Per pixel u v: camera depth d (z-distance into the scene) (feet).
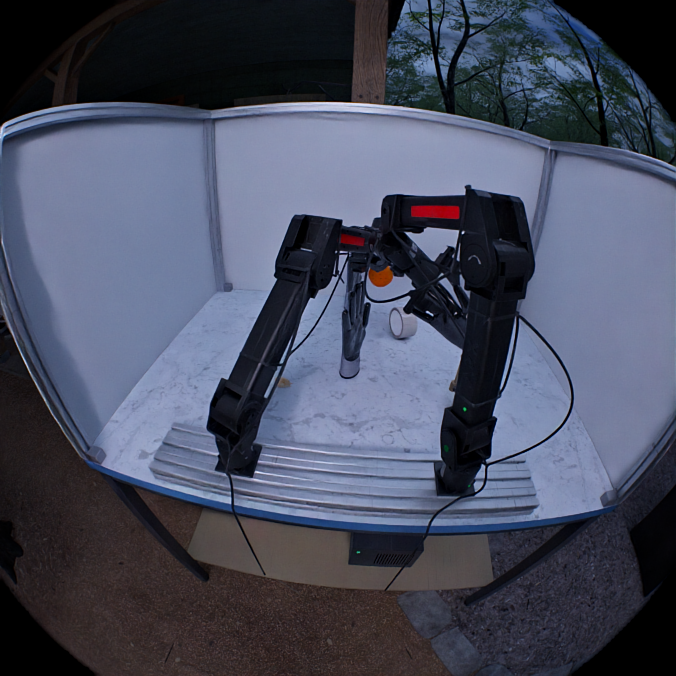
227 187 3.294
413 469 1.767
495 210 1.140
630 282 1.682
